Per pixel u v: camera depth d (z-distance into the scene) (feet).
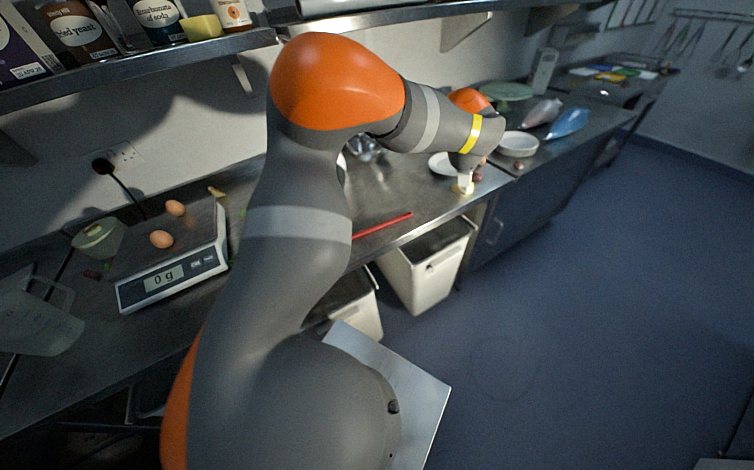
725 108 5.858
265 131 2.985
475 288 4.768
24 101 1.258
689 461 2.657
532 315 4.269
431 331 4.249
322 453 0.586
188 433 0.593
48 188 2.176
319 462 0.575
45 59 1.425
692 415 2.975
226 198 2.826
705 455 2.665
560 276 4.766
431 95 1.318
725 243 4.874
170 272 1.858
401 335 4.247
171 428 0.627
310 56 0.791
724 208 5.606
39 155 2.003
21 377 1.469
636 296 4.294
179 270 1.874
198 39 1.594
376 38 2.960
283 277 0.734
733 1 4.924
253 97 2.588
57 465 2.575
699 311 3.947
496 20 3.660
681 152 7.087
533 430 3.131
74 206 2.384
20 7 1.466
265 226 0.757
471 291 4.730
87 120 2.057
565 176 4.192
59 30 1.346
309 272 0.772
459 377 3.694
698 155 6.753
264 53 2.480
